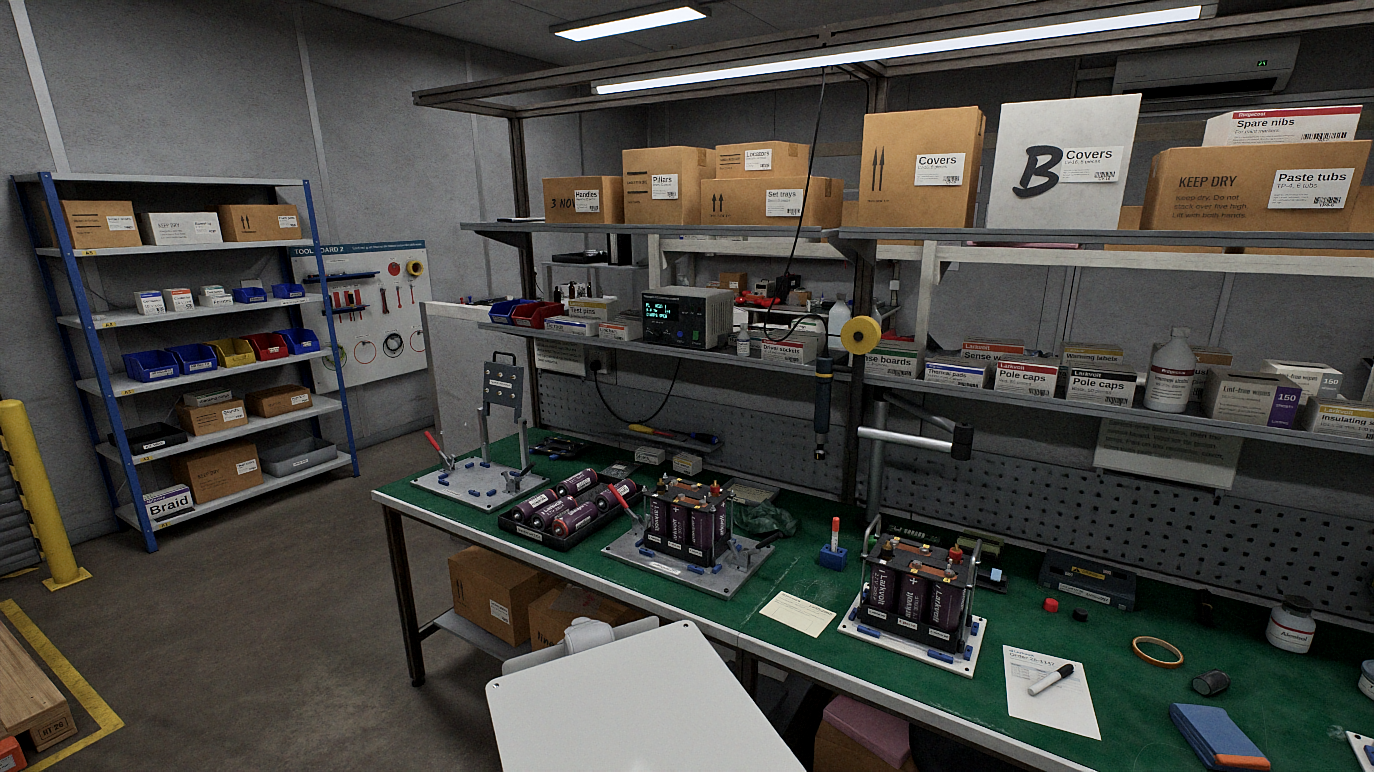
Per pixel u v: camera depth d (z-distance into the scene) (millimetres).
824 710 1854
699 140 6720
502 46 5075
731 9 4158
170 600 2871
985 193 5401
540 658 1305
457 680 2374
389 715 2212
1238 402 1217
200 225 3303
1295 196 1092
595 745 1034
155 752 2068
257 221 3518
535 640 2140
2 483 3047
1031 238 1281
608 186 1883
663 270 7383
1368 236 1025
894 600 1364
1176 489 1514
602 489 2063
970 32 1174
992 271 5521
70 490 3313
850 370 1527
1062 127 1241
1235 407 1221
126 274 3377
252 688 2341
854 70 1666
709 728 1066
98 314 3198
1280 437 1171
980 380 1453
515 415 2129
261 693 2316
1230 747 1049
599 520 1823
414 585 2973
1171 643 1345
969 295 5670
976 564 1329
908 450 1848
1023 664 1286
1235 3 4102
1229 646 1335
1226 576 1504
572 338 2081
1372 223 1348
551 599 2142
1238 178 1123
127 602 2858
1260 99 4351
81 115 3139
